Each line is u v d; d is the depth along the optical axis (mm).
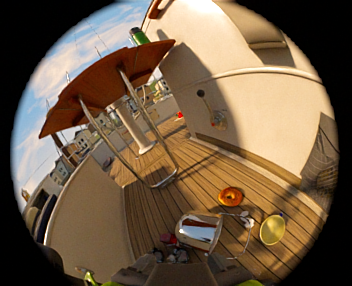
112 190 622
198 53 240
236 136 420
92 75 178
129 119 955
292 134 139
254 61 114
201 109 528
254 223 216
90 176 464
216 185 440
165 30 186
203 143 765
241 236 208
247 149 396
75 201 244
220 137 545
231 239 220
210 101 422
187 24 115
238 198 310
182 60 332
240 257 143
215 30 96
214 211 347
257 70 129
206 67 279
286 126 153
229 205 317
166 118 2071
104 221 340
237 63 167
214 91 354
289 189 194
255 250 131
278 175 257
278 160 240
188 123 791
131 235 385
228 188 372
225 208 333
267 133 246
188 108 637
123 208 586
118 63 221
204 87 383
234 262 138
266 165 314
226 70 225
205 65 274
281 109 143
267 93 158
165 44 223
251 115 273
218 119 438
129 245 336
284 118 147
